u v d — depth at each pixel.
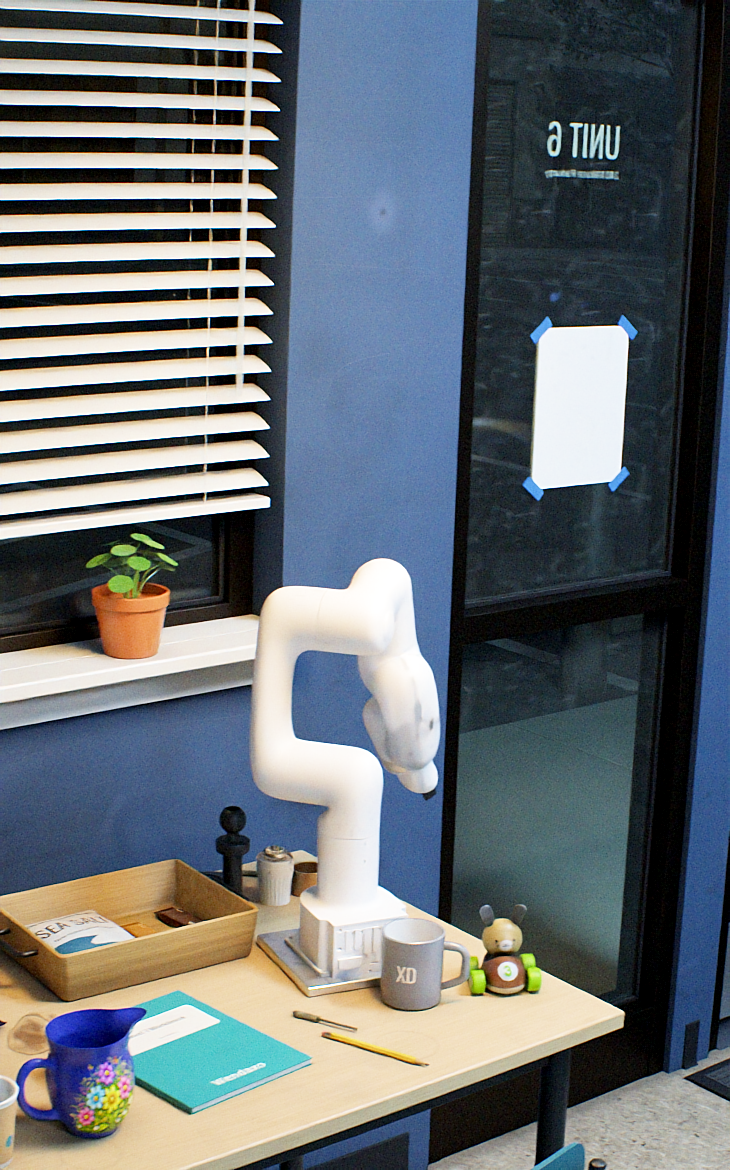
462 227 2.951
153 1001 2.345
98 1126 2.006
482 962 2.473
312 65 2.690
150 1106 2.102
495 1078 2.353
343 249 2.809
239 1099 2.132
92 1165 1.967
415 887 3.217
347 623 2.389
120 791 2.768
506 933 2.446
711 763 3.673
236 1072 2.177
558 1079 2.422
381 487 2.967
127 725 2.750
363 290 2.852
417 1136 3.365
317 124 2.722
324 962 2.444
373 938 2.442
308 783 2.428
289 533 2.868
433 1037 2.313
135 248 2.623
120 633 2.651
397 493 2.991
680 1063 3.839
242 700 2.881
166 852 2.850
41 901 2.521
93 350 2.593
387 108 2.799
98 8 2.468
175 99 2.600
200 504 2.776
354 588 2.423
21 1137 2.012
